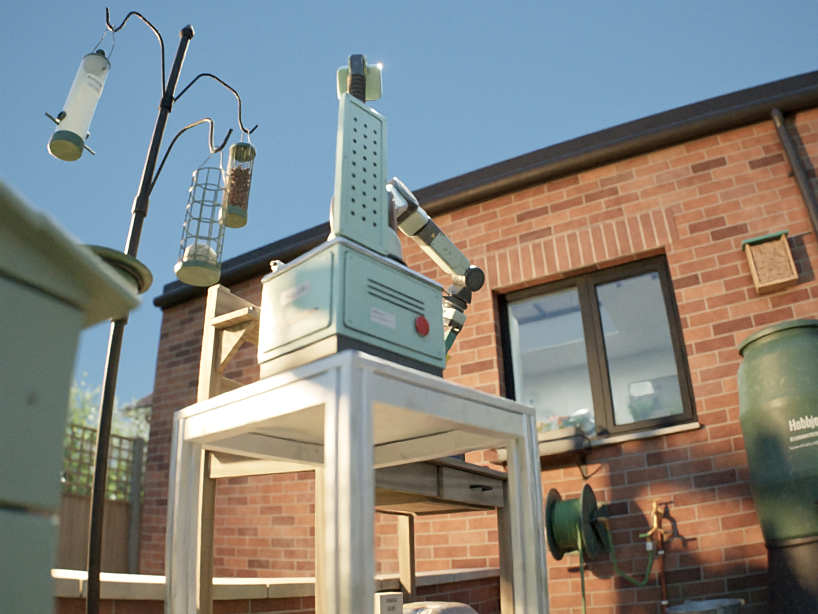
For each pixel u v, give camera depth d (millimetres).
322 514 1189
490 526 3117
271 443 1060
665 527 2656
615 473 2880
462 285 1653
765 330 2249
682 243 3089
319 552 1161
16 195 399
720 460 2628
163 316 5270
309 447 1124
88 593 882
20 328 413
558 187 3613
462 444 1018
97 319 516
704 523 2565
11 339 404
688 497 2649
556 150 3683
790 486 1965
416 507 1953
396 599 1561
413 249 4026
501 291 3662
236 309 1623
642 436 2836
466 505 1828
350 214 952
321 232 4505
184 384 4793
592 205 3453
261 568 3778
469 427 852
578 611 2718
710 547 2509
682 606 2064
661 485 2739
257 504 3977
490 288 3619
